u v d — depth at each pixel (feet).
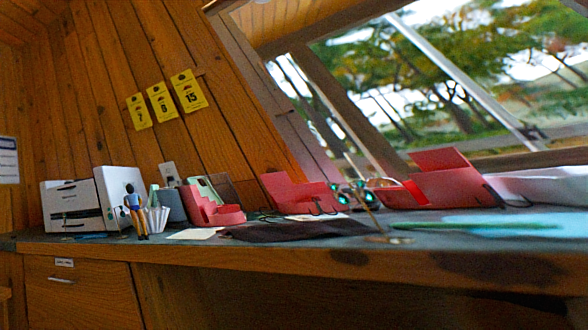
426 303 1.666
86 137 4.459
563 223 0.891
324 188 1.965
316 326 2.010
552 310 1.214
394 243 0.969
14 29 6.214
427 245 0.906
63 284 2.204
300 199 2.014
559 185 1.102
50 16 5.962
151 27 3.814
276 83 2.636
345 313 1.912
